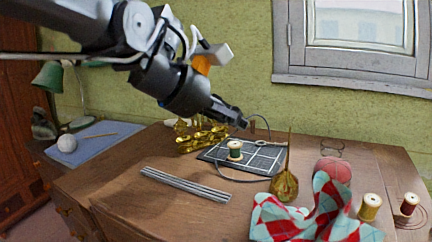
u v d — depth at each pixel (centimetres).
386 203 27.8
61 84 79.4
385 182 35.1
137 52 22.9
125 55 24.8
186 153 49.3
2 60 87.8
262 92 63.5
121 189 37.2
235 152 43.8
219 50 28.6
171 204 33.4
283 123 64.1
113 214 31.3
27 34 100.8
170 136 67.7
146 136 68.7
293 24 54.8
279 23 56.3
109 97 97.1
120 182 39.2
